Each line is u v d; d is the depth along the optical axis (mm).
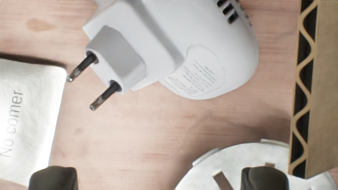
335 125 93
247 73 298
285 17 348
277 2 346
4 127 340
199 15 280
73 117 354
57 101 344
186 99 355
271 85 356
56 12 340
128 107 354
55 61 346
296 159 91
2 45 343
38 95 341
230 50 287
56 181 166
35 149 349
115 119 356
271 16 348
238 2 290
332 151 94
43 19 341
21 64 338
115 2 289
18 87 337
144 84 313
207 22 281
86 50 291
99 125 356
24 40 343
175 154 362
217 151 333
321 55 87
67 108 353
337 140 94
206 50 288
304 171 90
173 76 312
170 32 289
